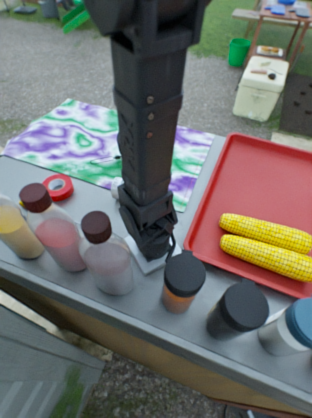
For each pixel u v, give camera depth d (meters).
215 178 0.565
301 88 2.719
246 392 0.443
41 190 0.296
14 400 0.427
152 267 0.425
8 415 0.423
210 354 0.309
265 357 0.360
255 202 0.535
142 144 0.238
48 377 0.515
